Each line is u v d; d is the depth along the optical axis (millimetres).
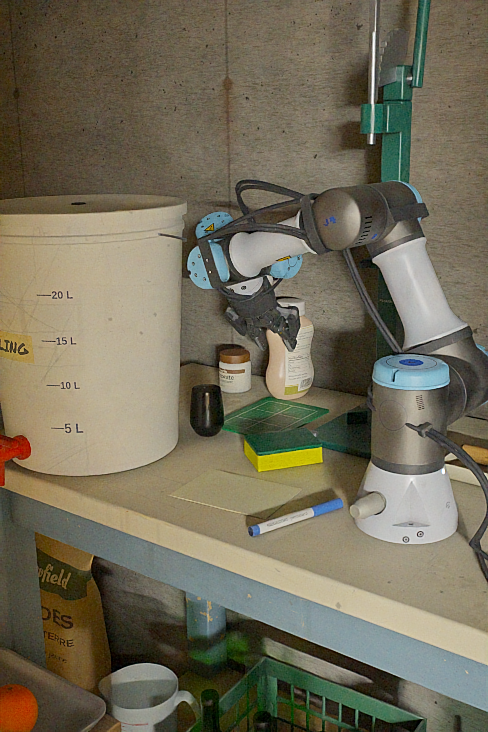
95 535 1243
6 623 1405
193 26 1619
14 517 1357
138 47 1710
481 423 1411
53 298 1137
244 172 1625
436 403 992
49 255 1119
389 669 976
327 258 1558
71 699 1310
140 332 1189
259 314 1399
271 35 1522
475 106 1334
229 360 1573
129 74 1740
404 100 1259
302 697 1845
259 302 1383
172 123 1702
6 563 1368
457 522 1050
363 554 991
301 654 1819
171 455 1296
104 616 2202
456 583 926
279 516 1090
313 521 1075
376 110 1198
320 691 1575
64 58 1839
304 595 964
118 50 1743
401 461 1007
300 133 1532
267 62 1540
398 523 1016
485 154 1341
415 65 1235
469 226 1383
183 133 1691
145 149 1760
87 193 1890
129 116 1766
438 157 1388
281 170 1574
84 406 1187
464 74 1333
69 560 1976
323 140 1508
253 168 1610
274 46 1524
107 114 1801
